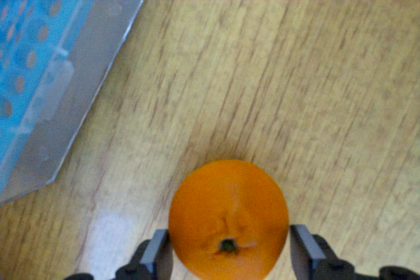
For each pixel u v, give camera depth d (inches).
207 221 5.40
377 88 6.83
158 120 7.31
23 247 7.84
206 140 7.24
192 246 5.54
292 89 6.99
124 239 7.59
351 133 6.95
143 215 7.51
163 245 5.80
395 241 7.03
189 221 5.64
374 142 6.92
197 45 7.10
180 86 7.21
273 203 5.67
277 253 5.73
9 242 7.86
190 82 7.18
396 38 6.72
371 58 6.80
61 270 7.80
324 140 7.01
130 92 7.32
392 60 6.76
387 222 7.02
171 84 7.22
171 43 7.15
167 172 7.38
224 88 7.12
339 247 7.15
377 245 7.08
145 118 7.33
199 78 7.15
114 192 7.53
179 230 5.79
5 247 7.88
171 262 6.48
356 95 6.88
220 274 5.54
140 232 7.54
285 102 7.02
